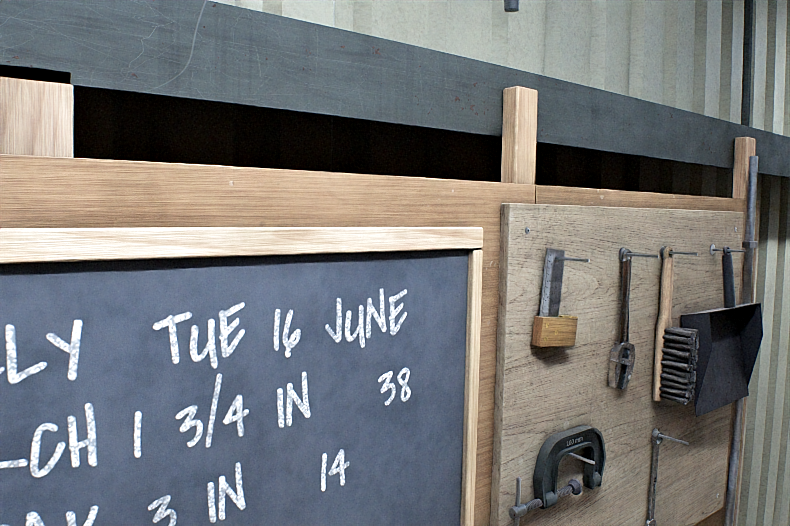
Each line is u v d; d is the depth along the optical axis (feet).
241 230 2.167
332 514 2.516
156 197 2.065
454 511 2.947
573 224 3.354
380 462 2.651
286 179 2.356
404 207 2.712
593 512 3.673
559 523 3.470
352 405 2.541
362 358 2.557
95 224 1.952
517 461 3.203
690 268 4.189
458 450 2.934
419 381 2.755
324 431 2.466
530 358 3.208
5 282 1.757
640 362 3.872
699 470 4.500
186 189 2.125
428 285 2.750
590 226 3.450
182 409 2.107
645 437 3.979
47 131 1.978
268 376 2.299
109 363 1.951
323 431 2.463
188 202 2.132
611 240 3.585
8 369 1.775
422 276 2.725
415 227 2.656
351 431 2.547
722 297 4.522
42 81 1.958
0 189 1.782
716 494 4.718
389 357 2.643
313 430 2.434
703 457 4.523
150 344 2.027
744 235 4.823
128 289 1.973
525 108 3.209
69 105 2.013
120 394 1.977
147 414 2.034
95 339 1.920
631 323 3.776
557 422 3.388
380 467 2.652
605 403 3.663
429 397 2.798
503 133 3.247
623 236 3.659
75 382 1.891
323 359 2.442
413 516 2.788
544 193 3.281
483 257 3.031
